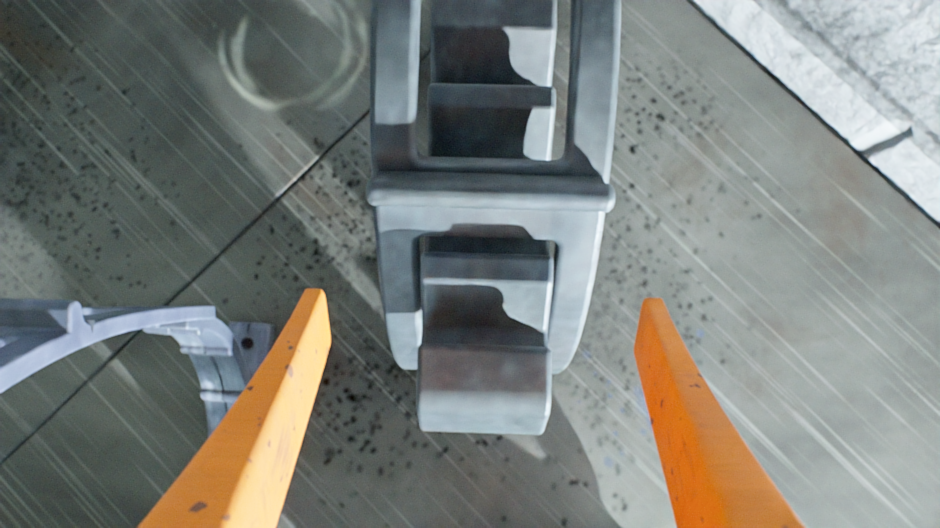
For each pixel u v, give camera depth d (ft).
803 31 1.103
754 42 1.217
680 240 1.194
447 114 0.559
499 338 0.565
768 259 1.188
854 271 1.183
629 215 1.201
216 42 1.250
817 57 1.124
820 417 1.157
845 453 1.150
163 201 1.219
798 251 1.188
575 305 0.590
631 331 1.179
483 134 0.569
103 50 1.252
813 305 1.178
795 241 1.190
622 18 1.240
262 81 1.240
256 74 1.242
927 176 1.141
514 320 0.562
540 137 0.569
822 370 1.166
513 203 0.499
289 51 1.245
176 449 1.172
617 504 1.148
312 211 1.212
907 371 1.163
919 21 0.922
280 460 0.344
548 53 0.577
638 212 1.201
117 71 1.247
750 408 1.161
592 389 1.169
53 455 1.175
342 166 1.220
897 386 1.161
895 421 1.154
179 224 1.214
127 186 1.224
